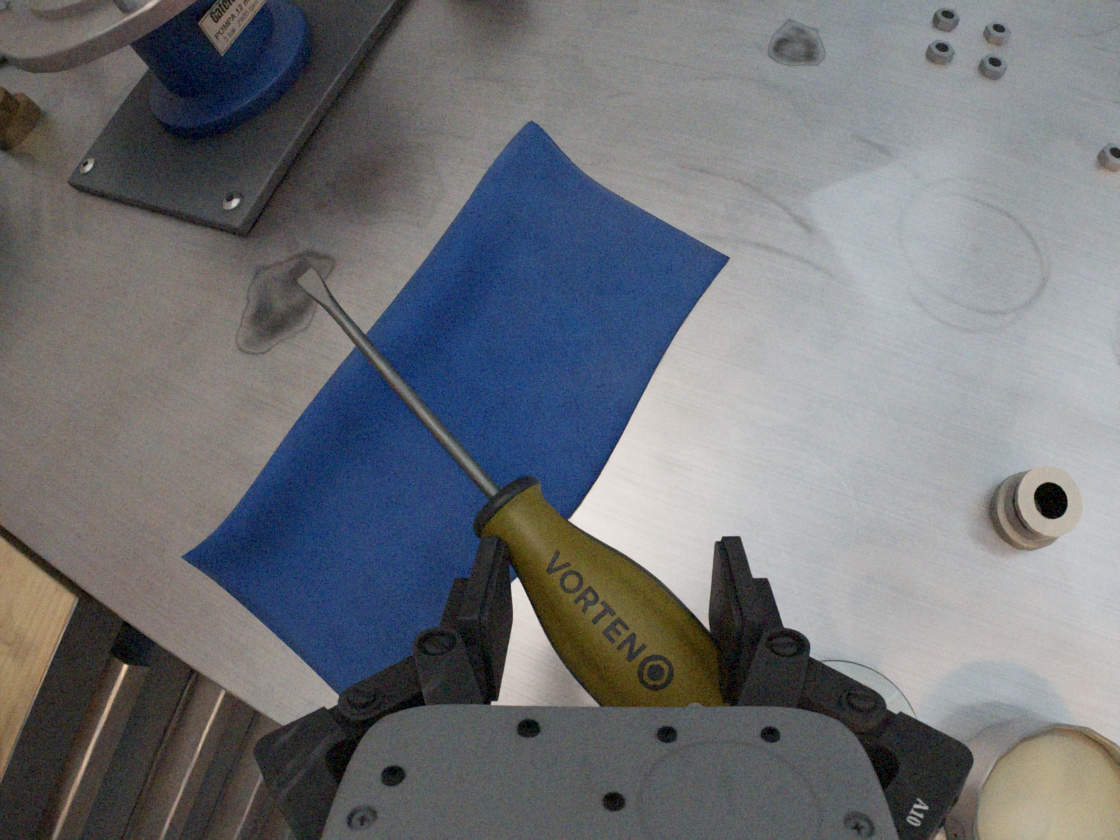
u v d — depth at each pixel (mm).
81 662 325
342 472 300
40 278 397
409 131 374
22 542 349
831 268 302
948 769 122
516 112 365
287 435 290
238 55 370
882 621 249
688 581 268
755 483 276
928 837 109
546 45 381
